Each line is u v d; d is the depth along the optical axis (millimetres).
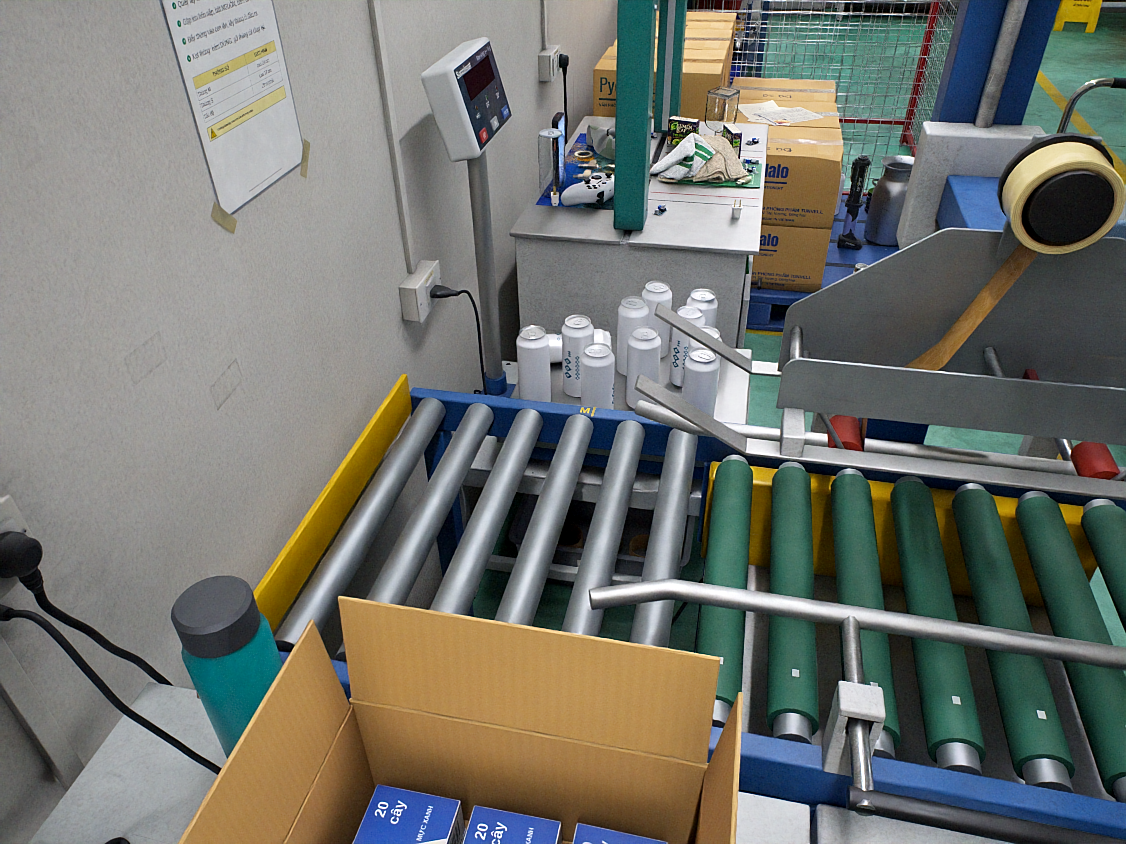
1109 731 947
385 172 1427
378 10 1311
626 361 1805
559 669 632
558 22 2500
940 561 1154
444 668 657
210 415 1017
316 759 645
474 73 1465
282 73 1087
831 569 1459
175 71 892
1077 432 910
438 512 1252
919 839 904
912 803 780
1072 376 959
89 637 861
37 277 747
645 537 2115
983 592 1119
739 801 794
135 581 919
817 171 2695
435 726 693
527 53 2208
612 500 1256
